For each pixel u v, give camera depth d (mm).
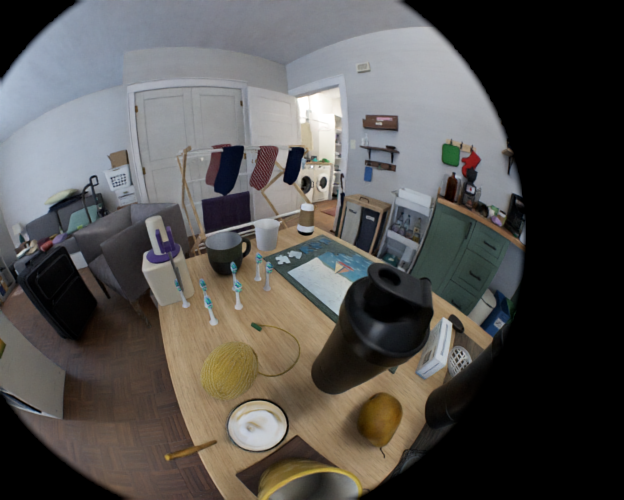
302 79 1642
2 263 811
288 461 58
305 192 3093
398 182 1153
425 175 849
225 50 1329
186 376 190
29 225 1321
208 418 132
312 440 89
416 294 74
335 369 120
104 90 1419
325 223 2404
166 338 252
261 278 394
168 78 1260
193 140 1788
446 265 579
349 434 79
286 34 943
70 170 1695
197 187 2065
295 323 271
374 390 122
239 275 410
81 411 298
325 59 1167
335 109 2983
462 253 441
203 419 130
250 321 287
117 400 471
